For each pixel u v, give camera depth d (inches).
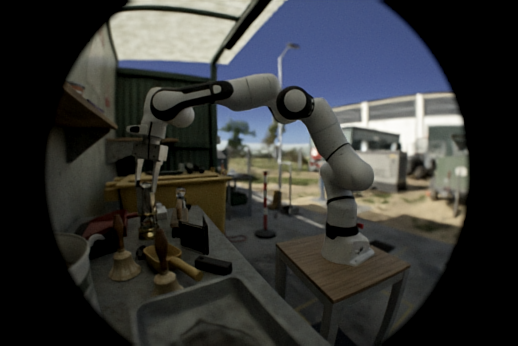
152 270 18.06
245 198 134.76
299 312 50.10
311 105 22.71
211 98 21.37
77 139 28.77
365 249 27.84
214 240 25.49
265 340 10.61
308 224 119.35
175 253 19.74
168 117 21.21
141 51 69.50
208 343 10.28
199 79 85.36
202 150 90.71
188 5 48.41
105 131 31.02
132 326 9.27
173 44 69.69
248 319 12.36
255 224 120.26
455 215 112.06
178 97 20.79
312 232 106.85
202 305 13.45
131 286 15.28
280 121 26.56
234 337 10.83
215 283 14.26
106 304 12.46
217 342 10.37
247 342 10.46
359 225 27.67
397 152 201.16
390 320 24.67
